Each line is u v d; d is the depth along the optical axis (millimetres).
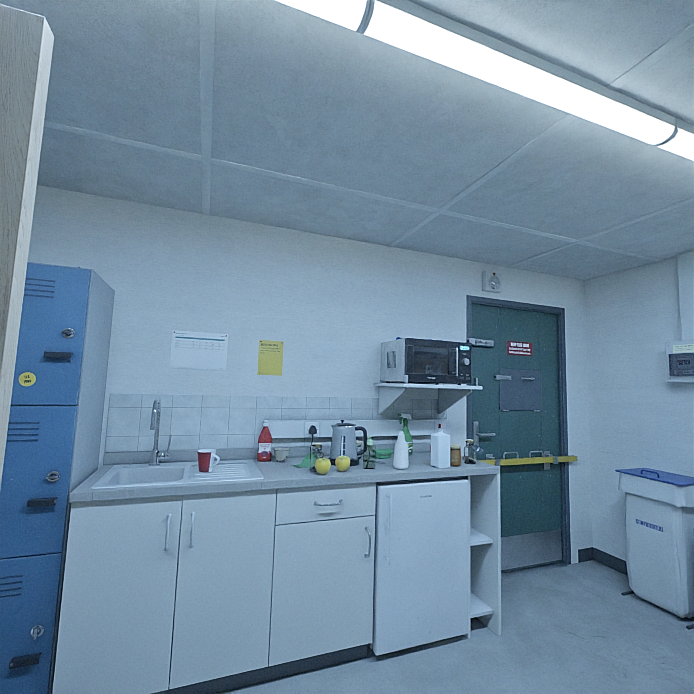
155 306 2084
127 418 1987
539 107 1295
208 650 1597
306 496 1796
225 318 2210
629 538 2535
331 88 1241
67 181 1891
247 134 1486
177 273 2137
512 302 2988
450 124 1393
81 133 1506
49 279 1542
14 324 663
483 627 2162
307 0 887
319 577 1787
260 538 1708
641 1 934
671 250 2551
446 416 2683
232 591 1649
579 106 1192
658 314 2745
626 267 2927
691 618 2312
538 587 2617
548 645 2027
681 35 1014
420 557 1973
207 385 2145
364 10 914
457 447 2150
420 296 2696
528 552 2885
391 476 1937
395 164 1657
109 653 1475
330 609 1793
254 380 2240
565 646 2023
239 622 1649
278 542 1734
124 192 1985
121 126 1462
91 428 1757
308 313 2391
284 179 1808
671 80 1167
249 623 1663
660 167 1618
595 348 3173
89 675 1447
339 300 2473
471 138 1468
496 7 960
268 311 2302
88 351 1633
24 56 681
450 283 2797
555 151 1532
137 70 1192
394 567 1917
